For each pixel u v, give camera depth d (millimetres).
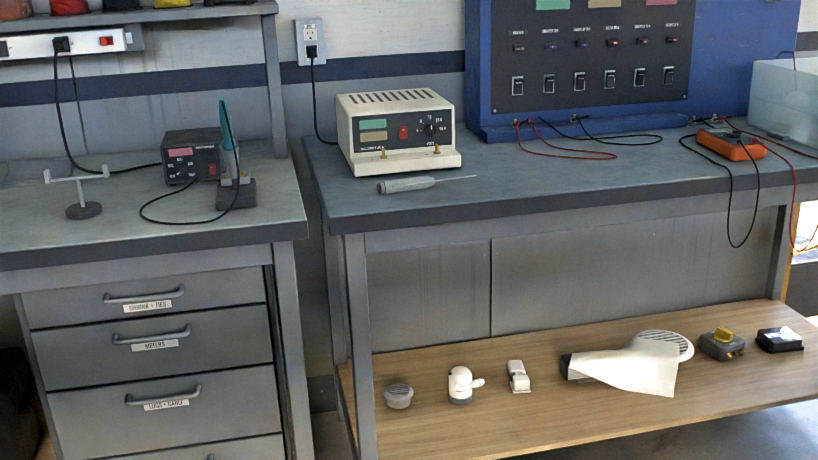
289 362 1482
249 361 1479
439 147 1632
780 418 2159
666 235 2323
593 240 2272
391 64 1948
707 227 2346
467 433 1833
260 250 1389
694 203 1559
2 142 1807
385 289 2179
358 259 1434
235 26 1831
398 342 2252
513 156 1693
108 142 1864
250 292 1427
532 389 2005
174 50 1820
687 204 1556
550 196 1438
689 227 2331
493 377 2069
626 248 2308
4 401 1628
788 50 1957
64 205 1475
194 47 1828
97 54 1610
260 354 1478
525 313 2313
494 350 2207
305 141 1898
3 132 1800
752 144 1591
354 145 1588
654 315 2372
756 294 2488
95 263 1330
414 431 1849
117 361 1418
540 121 1877
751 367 2058
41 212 1439
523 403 1945
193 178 1569
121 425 1469
